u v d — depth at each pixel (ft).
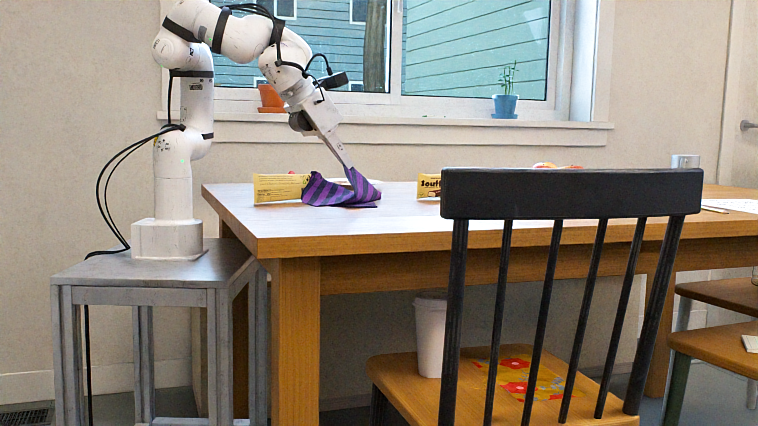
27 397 7.181
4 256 6.973
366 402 7.294
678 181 3.224
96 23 6.980
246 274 4.819
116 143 7.193
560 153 9.048
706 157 9.891
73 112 7.016
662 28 9.339
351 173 4.791
